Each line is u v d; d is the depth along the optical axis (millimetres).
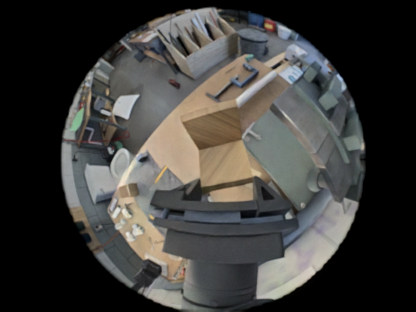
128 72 1809
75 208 433
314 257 124
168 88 1504
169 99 1486
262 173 351
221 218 69
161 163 415
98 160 1216
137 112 1598
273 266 214
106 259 405
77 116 740
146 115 1551
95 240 459
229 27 841
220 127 121
